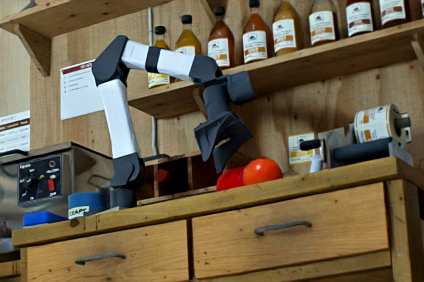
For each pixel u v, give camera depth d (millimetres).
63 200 2992
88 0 3370
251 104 3131
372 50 2823
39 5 3439
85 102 3478
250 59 3020
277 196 2288
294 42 2943
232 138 2633
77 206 2816
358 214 2185
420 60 2738
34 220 2669
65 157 2998
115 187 2669
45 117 3558
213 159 2848
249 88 2639
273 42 3142
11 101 3800
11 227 3072
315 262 2231
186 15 3190
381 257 2151
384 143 2454
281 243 2267
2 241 3077
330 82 3003
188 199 2411
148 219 2458
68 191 2976
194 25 3316
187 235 2406
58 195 2961
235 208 2367
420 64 2745
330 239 2206
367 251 2155
